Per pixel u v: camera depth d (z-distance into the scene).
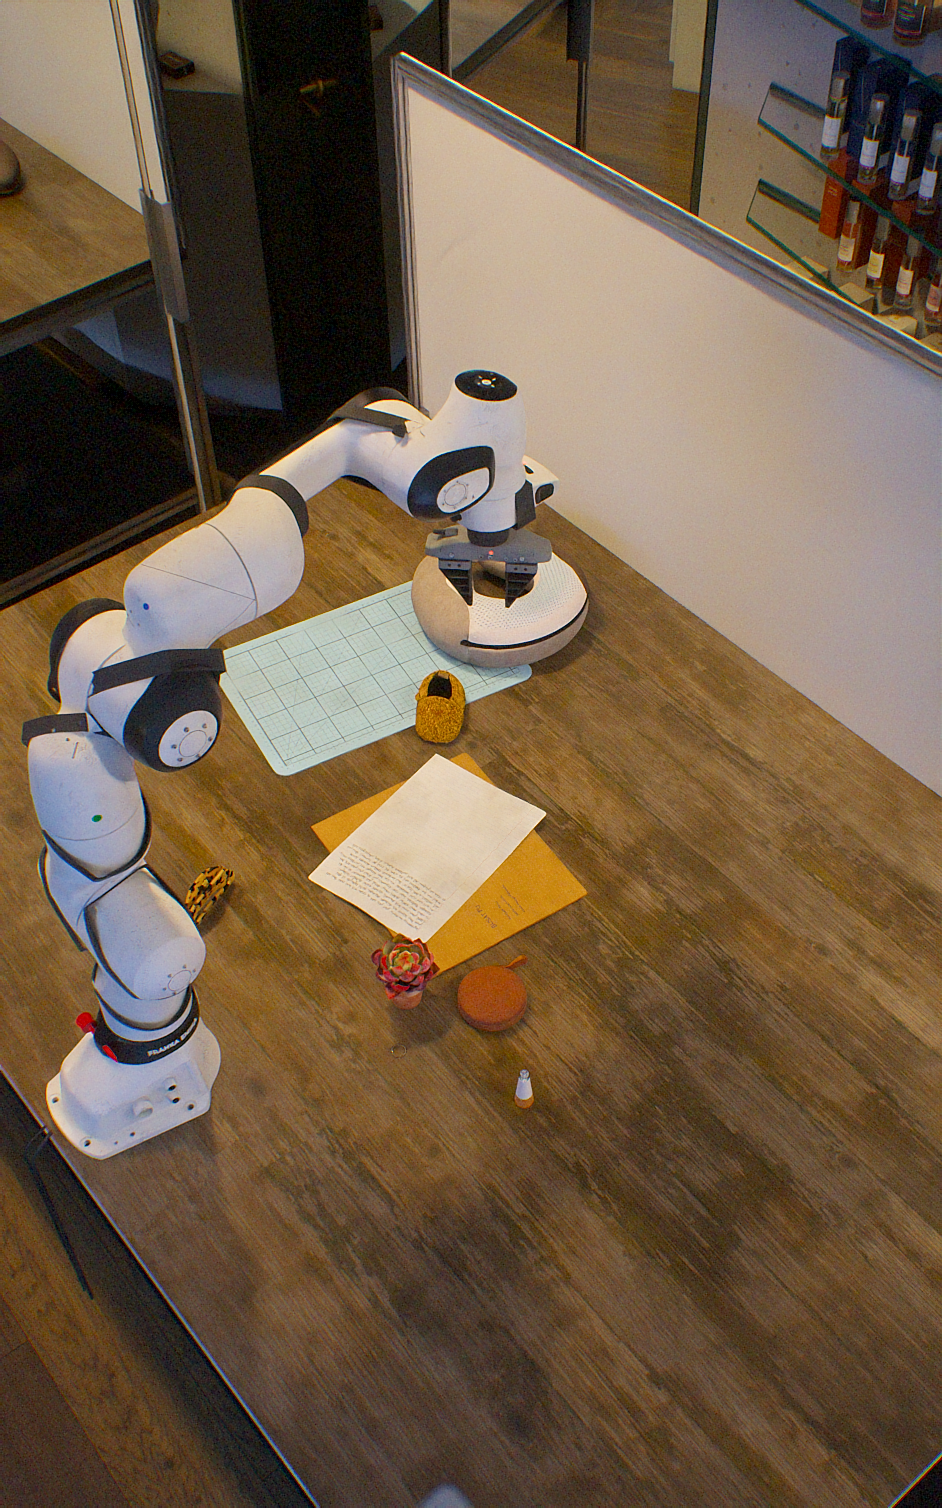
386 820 2.391
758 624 2.575
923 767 2.427
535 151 2.439
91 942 1.816
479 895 2.298
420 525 2.856
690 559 2.634
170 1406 2.656
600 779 2.451
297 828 2.387
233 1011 2.171
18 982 2.203
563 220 2.466
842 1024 2.157
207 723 1.621
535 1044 2.136
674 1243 1.948
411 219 2.778
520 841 2.358
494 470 1.782
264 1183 2.002
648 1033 2.148
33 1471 2.587
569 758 2.480
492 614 2.547
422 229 2.779
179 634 1.610
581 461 2.742
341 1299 1.901
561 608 2.576
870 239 2.446
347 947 2.242
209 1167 2.016
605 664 2.619
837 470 2.259
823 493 2.305
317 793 2.433
